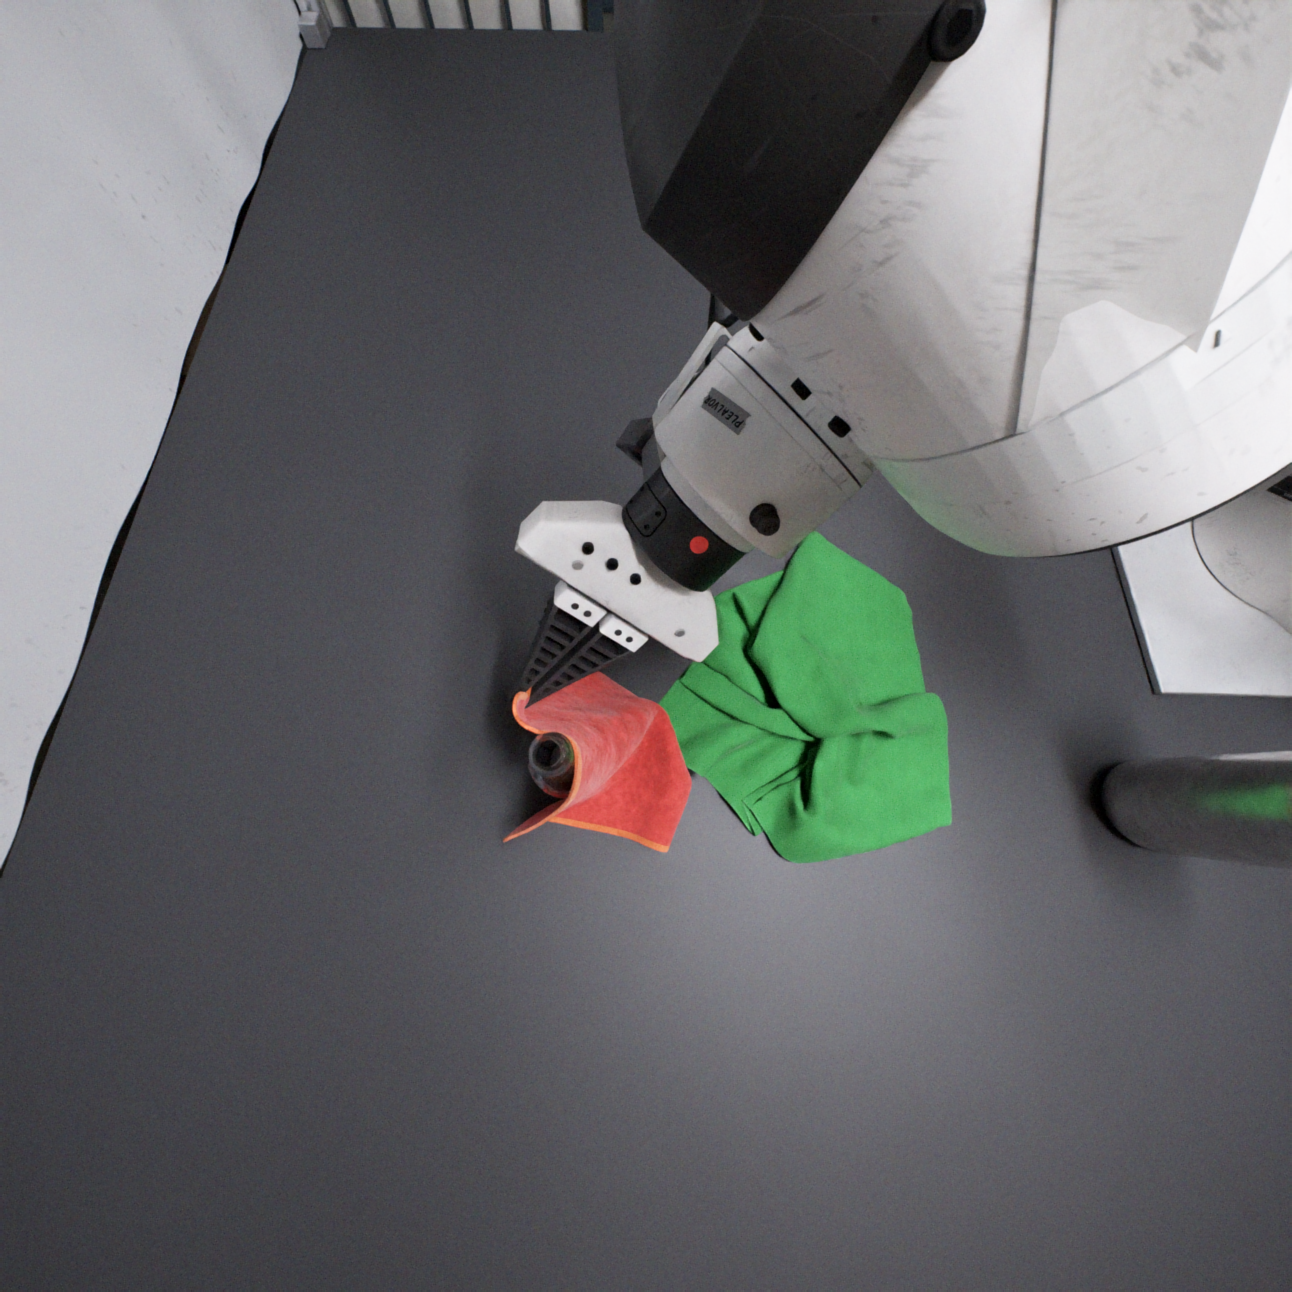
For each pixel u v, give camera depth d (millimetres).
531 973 383
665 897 399
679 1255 333
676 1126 354
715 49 71
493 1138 352
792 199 83
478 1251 334
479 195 645
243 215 1049
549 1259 333
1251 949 388
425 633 465
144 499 508
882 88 69
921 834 405
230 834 412
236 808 418
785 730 416
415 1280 329
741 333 200
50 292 429
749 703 427
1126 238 77
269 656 458
